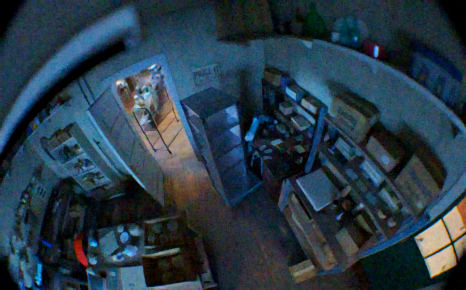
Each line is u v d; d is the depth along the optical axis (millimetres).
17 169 932
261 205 2363
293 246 1810
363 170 1052
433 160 361
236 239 2031
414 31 265
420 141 499
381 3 363
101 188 2543
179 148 3613
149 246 1283
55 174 2089
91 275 881
